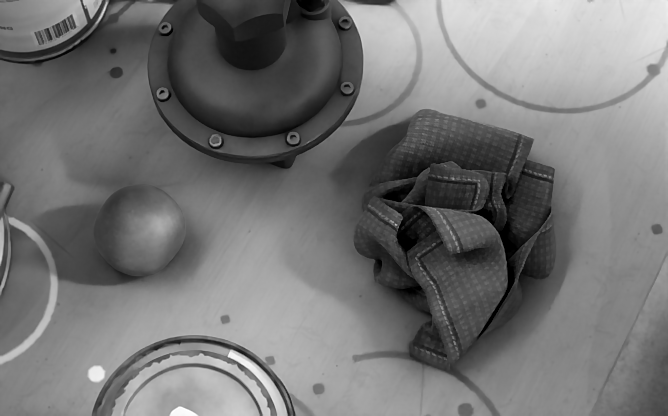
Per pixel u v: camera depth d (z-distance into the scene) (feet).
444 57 3.047
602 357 2.769
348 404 2.741
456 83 3.021
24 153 2.971
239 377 2.346
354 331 2.801
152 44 2.804
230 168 2.948
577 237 2.873
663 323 5.330
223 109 2.688
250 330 2.805
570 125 2.976
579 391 2.742
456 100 3.004
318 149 2.963
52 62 3.060
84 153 2.969
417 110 2.996
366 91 3.016
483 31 3.072
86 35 3.069
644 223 2.883
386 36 3.070
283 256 2.867
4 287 2.844
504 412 2.728
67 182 2.942
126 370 2.369
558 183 2.922
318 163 2.950
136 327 2.811
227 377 2.358
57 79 3.042
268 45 2.622
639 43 3.055
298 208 2.909
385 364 2.772
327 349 2.787
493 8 3.095
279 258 2.866
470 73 3.029
